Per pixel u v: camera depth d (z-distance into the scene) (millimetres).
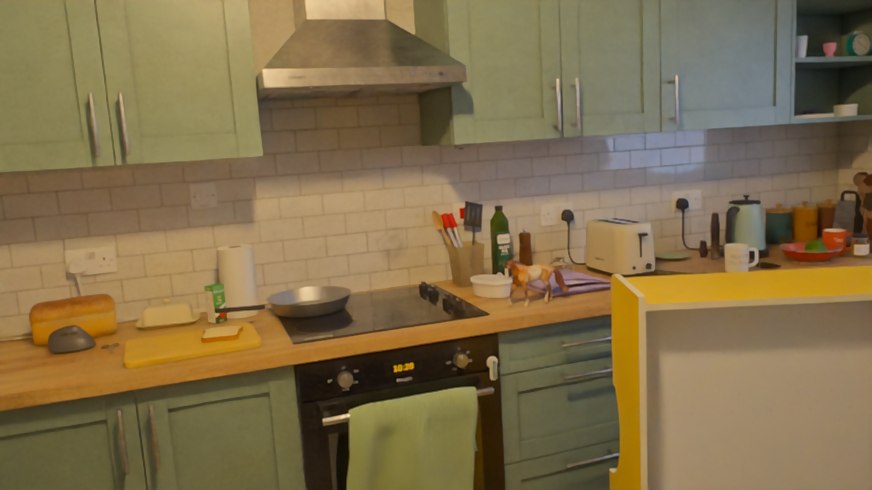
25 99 1832
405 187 2544
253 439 1879
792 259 2607
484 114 2274
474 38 2230
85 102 1873
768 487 1642
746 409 1615
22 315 2175
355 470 1870
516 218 2712
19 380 1729
